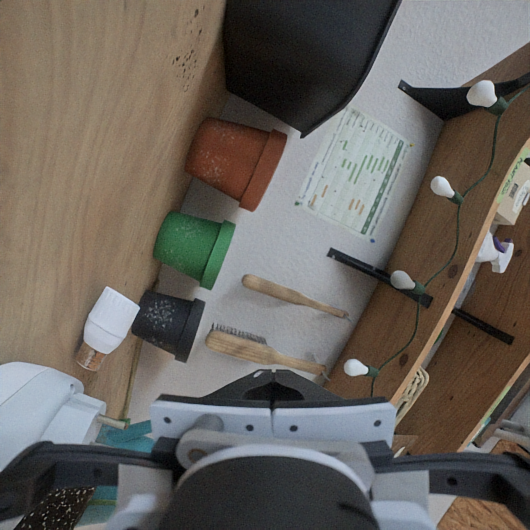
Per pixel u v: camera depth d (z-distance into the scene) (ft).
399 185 1.984
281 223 1.935
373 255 2.105
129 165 0.654
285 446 0.189
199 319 1.530
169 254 1.414
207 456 0.192
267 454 0.178
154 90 0.575
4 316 0.363
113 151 0.527
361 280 2.146
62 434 0.361
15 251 0.340
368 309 2.159
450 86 1.817
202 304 1.630
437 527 3.549
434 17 1.671
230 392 0.389
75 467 0.238
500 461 0.243
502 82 1.402
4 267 0.331
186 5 0.537
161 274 1.903
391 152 1.899
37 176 0.330
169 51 0.547
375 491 0.211
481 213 1.338
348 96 0.880
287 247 1.987
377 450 0.247
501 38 1.784
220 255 1.398
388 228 2.064
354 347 2.143
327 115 1.097
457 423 1.947
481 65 1.810
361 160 1.885
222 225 1.463
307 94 1.017
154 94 0.587
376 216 2.018
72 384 0.421
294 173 1.854
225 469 0.165
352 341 2.203
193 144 1.249
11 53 0.263
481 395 1.860
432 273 1.605
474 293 2.282
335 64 0.807
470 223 1.402
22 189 0.314
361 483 0.188
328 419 0.265
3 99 0.265
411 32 1.672
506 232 2.124
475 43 1.761
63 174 0.384
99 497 1.037
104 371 1.090
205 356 2.125
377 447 0.252
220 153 1.263
